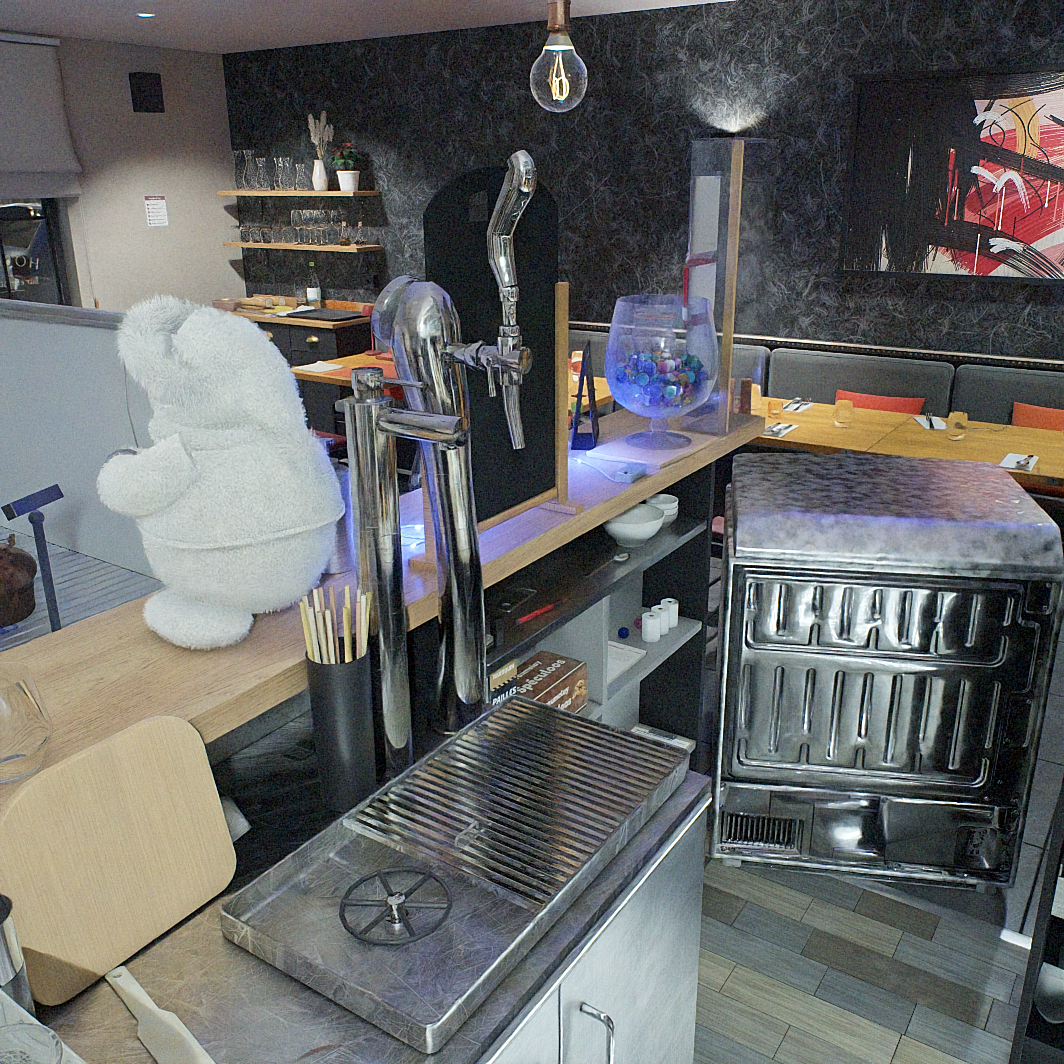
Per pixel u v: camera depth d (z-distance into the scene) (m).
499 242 1.168
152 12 4.834
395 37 5.734
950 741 2.423
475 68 5.502
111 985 0.977
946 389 4.449
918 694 2.389
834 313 4.792
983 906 2.501
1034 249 4.224
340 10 4.826
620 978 1.170
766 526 2.358
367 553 1.198
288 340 6.234
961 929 2.426
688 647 2.394
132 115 6.061
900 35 4.309
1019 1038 1.981
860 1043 2.112
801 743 2.485
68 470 2.402
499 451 1.583
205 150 6.529
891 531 2.312
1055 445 3.775
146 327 1.169
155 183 6.269
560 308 1.644
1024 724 2.389
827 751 2.480
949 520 2.313
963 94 4.210
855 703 2.425
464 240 1.418
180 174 6.406
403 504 1.803
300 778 1.313
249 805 1.258
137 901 1.020
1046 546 2.248
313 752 1.369
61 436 2.378
